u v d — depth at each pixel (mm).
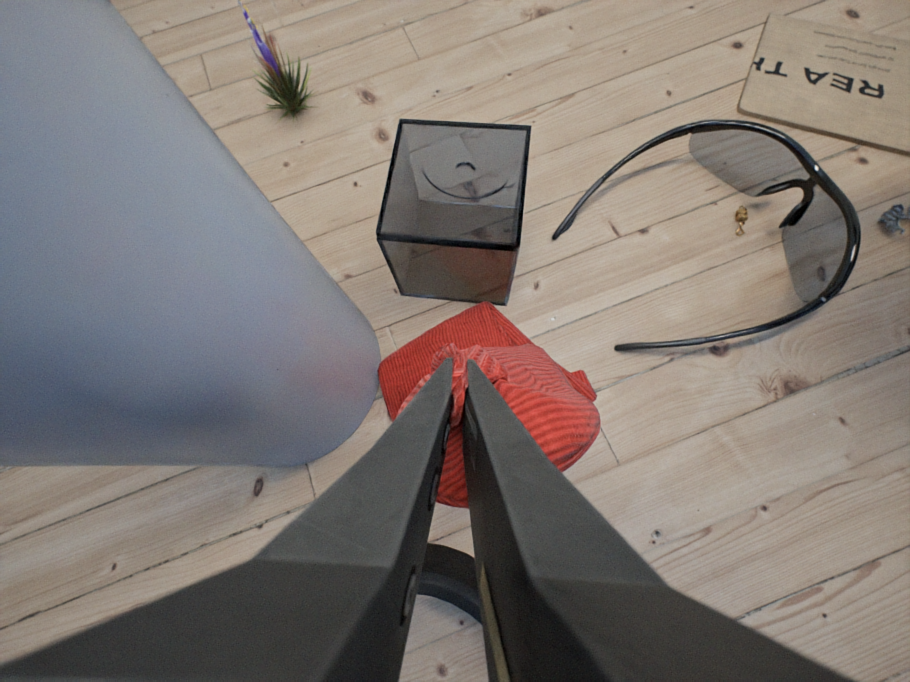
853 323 254
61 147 64
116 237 76
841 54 313
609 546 51
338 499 55
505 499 57
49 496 254
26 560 244
